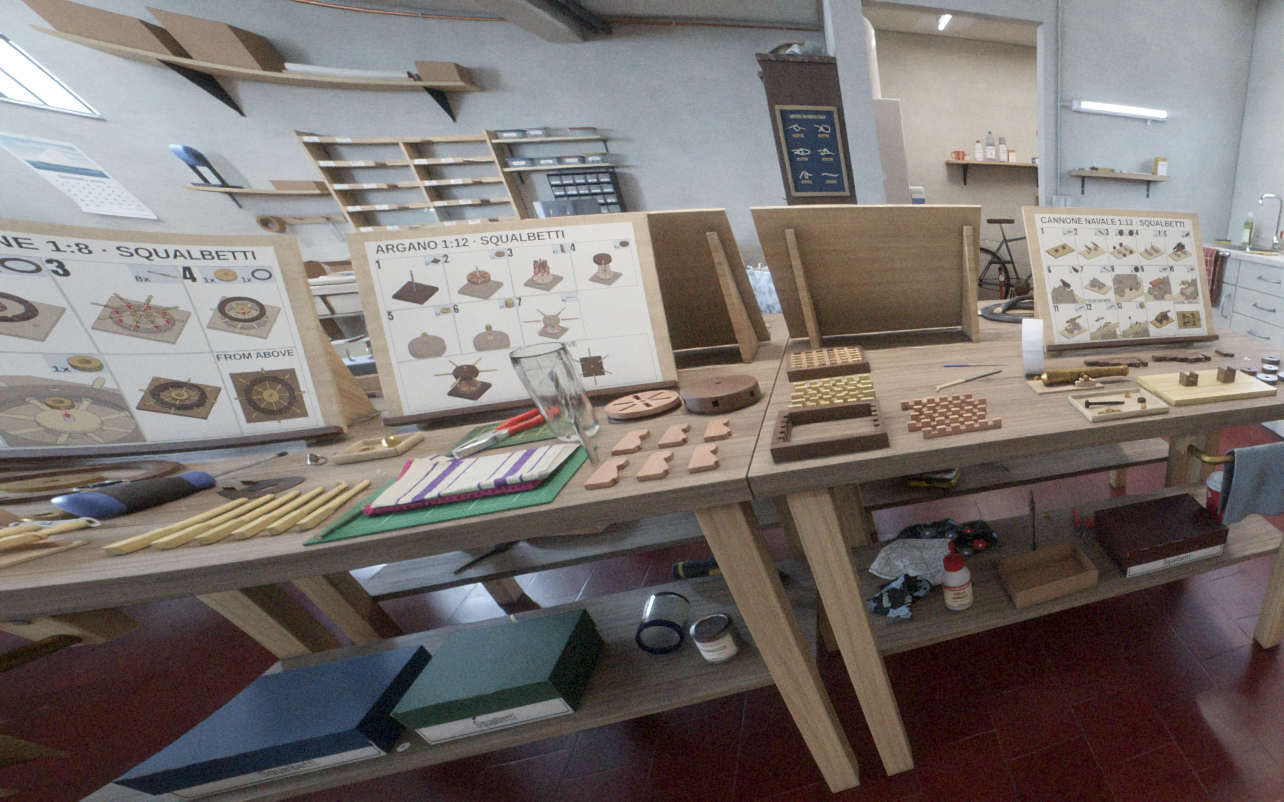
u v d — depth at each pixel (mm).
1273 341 2741
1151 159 3195
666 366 892
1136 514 1330
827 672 1381
